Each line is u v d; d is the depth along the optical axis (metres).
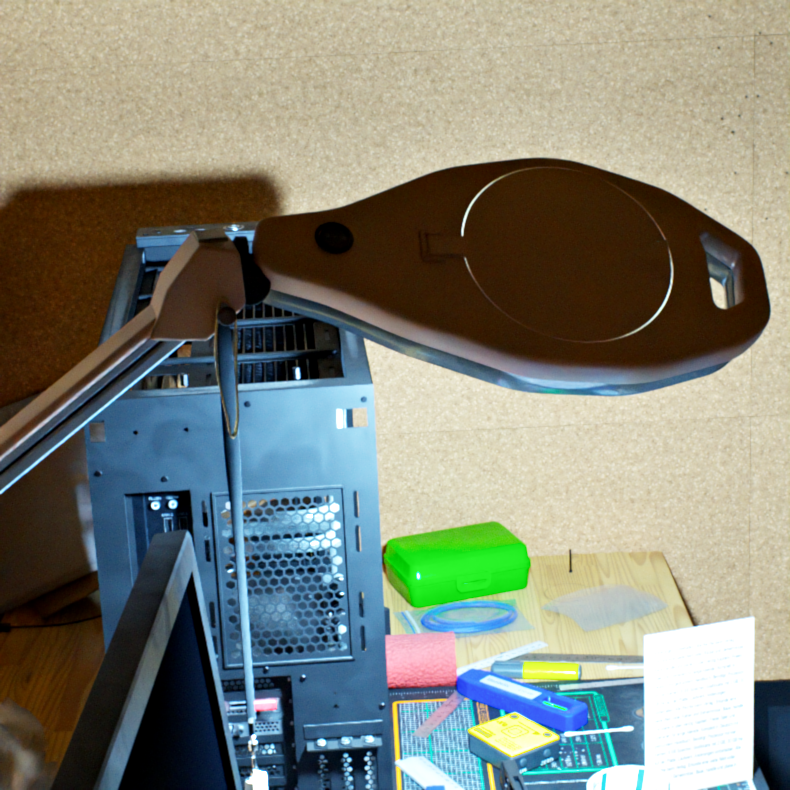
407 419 2.586
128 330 1.320
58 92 2.450
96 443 1.552
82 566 2.534
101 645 2.421
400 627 2.433
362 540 1.591
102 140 2.469
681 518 2.636
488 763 2.075
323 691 1.628
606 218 1.380
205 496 1.571
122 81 2.448
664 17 2.440
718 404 2.590
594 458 2.608
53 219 2.497
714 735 1.992
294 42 2.438
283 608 1.810
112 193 2.489
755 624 2.684
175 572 1.153
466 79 2.457
